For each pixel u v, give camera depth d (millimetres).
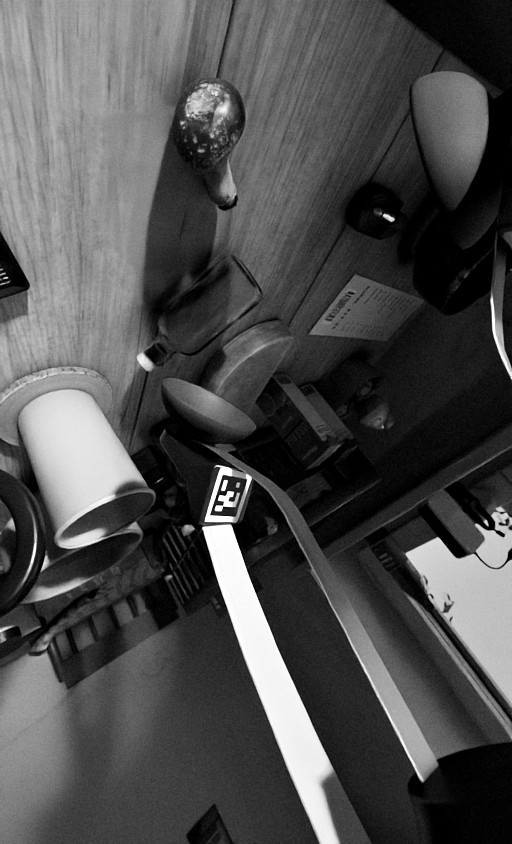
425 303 561
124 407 344
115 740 1091
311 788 81
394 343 663
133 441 404
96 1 134
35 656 1134
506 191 81
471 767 66
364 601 1044
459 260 325
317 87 204
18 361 238
